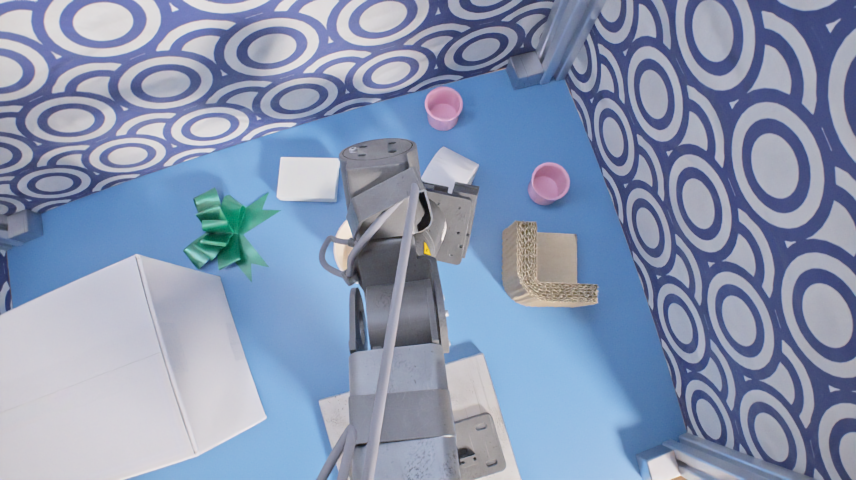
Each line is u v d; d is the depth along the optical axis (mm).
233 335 615
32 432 417
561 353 628
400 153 359
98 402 423
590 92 630
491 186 669
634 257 644
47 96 436
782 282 368
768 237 373
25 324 437
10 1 310
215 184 675
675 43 421
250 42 478
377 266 374
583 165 673
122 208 671
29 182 577
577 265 648
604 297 640
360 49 553
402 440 266
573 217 660
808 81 285
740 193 395
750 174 375
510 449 594
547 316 637
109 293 442
